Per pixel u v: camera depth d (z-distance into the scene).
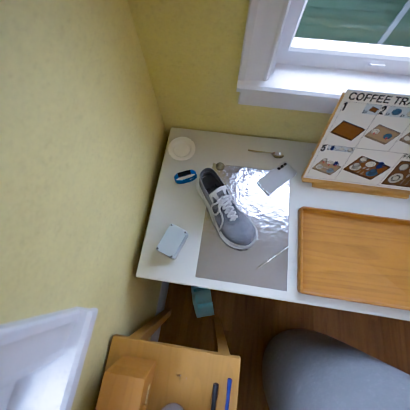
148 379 0.549
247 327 1.306
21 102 0.276
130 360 0.595
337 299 0.671
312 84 0.608
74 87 0.364
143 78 0.632
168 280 0.697
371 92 0.556
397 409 0.498
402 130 0.613
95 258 0.504
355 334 1.286
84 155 0.414
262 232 0.740
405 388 0.550
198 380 0.603
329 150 0.689
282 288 0.683
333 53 0.589
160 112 0.824
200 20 0.505
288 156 0.832
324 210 0.732
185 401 0.588
